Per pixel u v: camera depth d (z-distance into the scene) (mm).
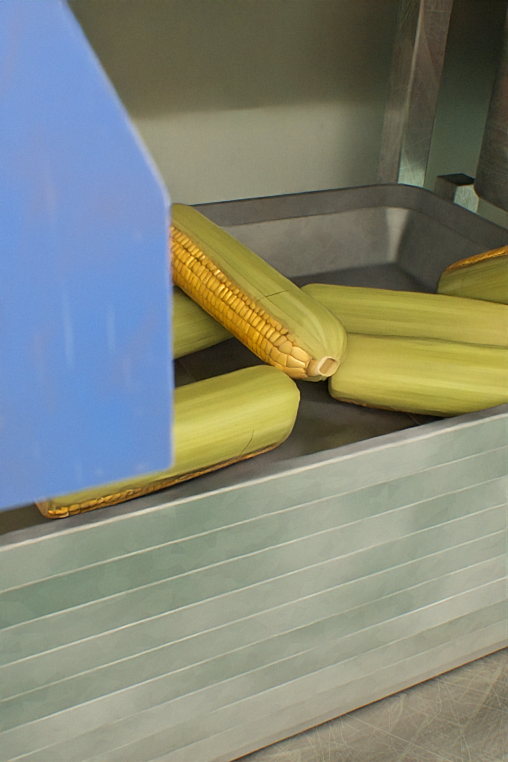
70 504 416
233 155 881
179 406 448
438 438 403
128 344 126
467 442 415
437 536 445
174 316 560
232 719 446
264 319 499
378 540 423
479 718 548
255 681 437
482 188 810
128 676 388
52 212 111
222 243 531
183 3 778
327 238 737
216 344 620
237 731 454
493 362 512
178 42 795
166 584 368
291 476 369
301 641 438
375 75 910
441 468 416
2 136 104
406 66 773
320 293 579
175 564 364
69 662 365
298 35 846
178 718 423
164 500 346
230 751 461
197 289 532
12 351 118
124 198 115
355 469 387
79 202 112
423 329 571
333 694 479
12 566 323
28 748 382
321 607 430
